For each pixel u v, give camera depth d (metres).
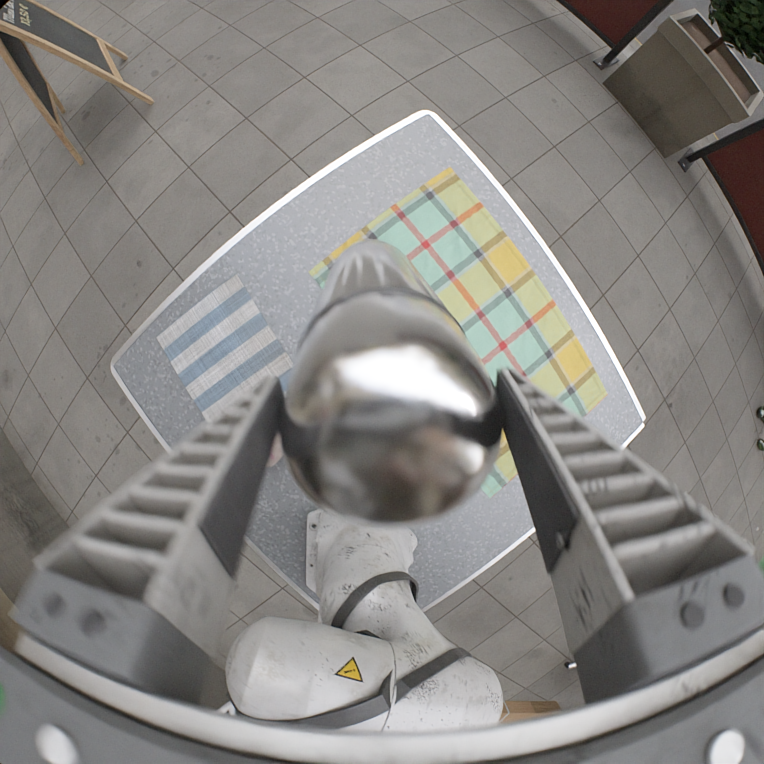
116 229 1.145
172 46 1.045
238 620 1.357
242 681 0.202
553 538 0.063
